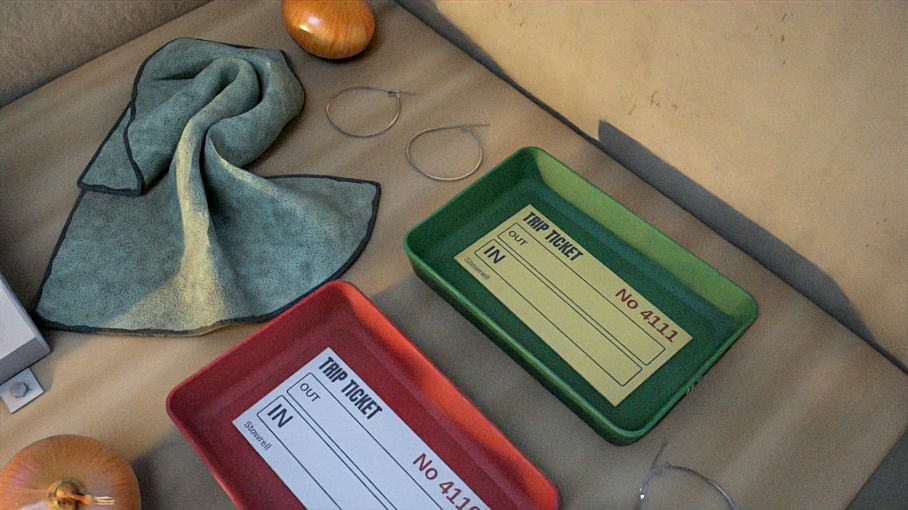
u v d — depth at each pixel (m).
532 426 0.488
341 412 0.487
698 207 0.586
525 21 0.619
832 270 0.521
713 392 0.502
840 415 0.492
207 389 0.482
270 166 0.615
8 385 0.502
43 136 0.634
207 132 0.562
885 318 0.506
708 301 0.529
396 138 0.633
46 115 0.649
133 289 0.543
